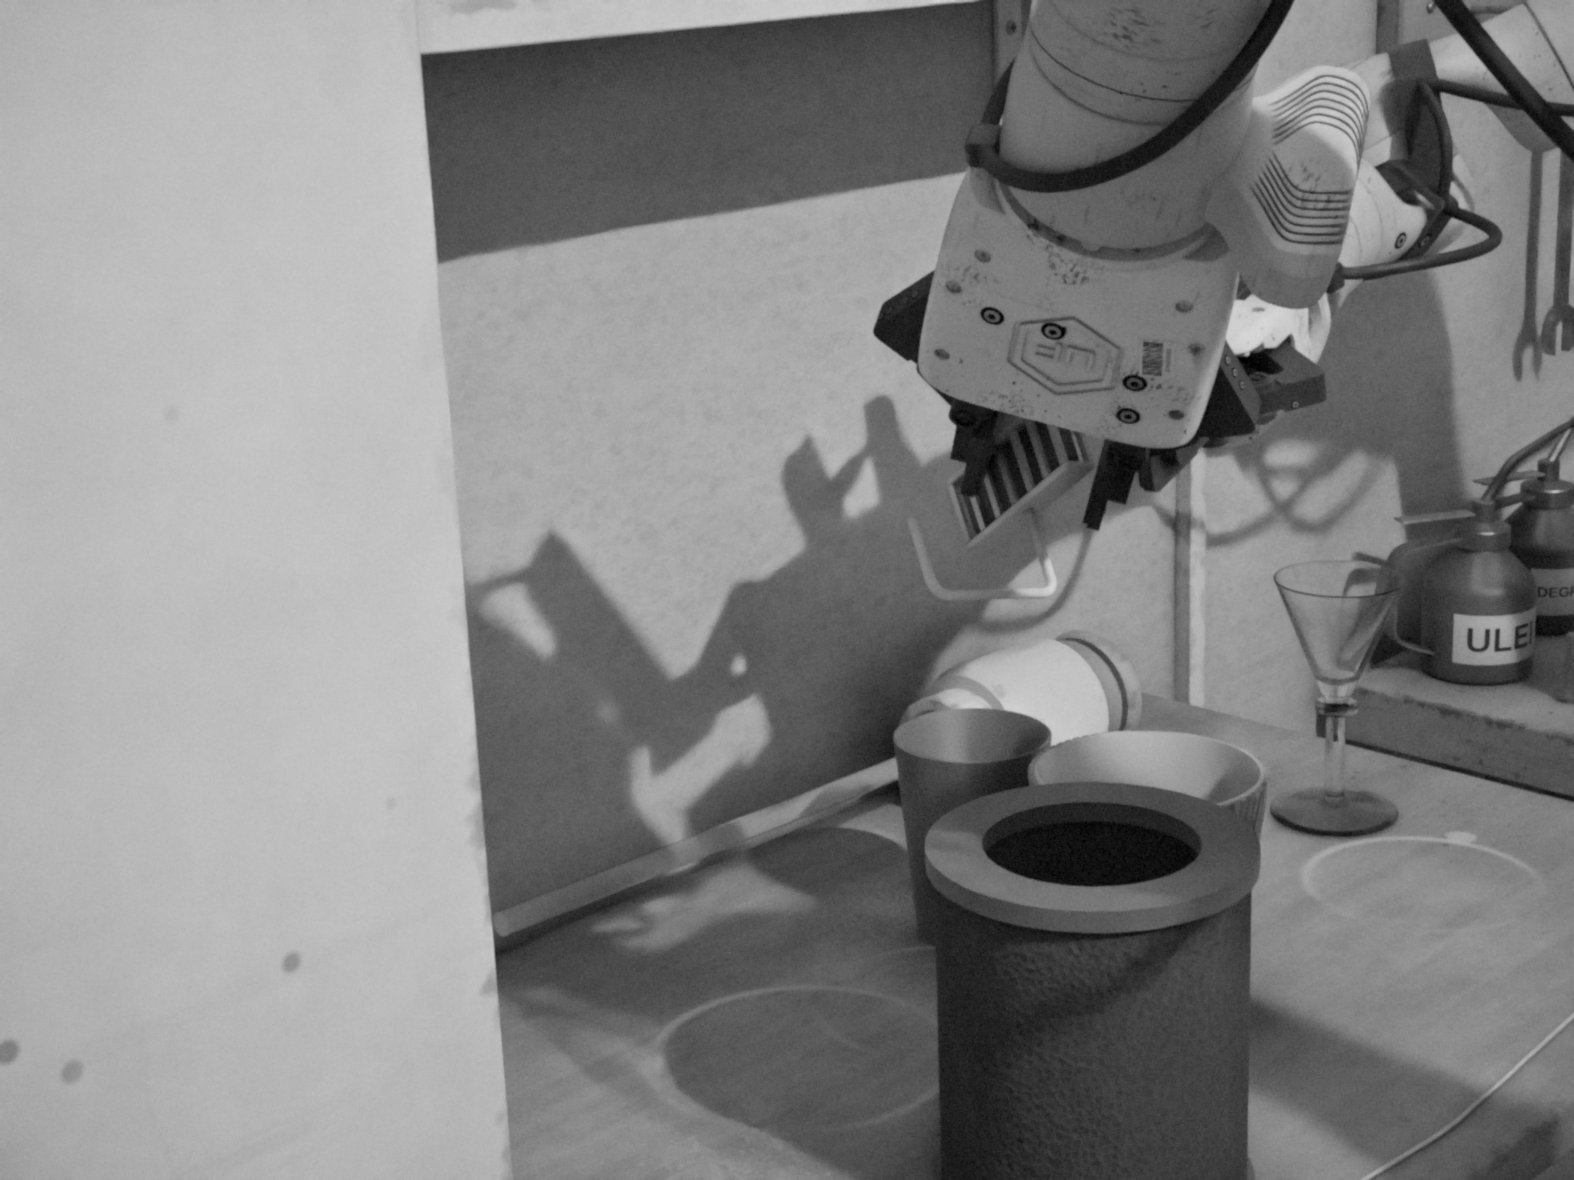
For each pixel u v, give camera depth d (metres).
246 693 0.485
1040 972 0.831
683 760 1.224
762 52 1.177
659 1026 1.061
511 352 1.100
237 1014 0.497
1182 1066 0.841
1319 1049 1.015
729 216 1.180
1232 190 0.728
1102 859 0.921
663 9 0.920
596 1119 0.983
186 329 0.461
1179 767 1.074
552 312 1.112
